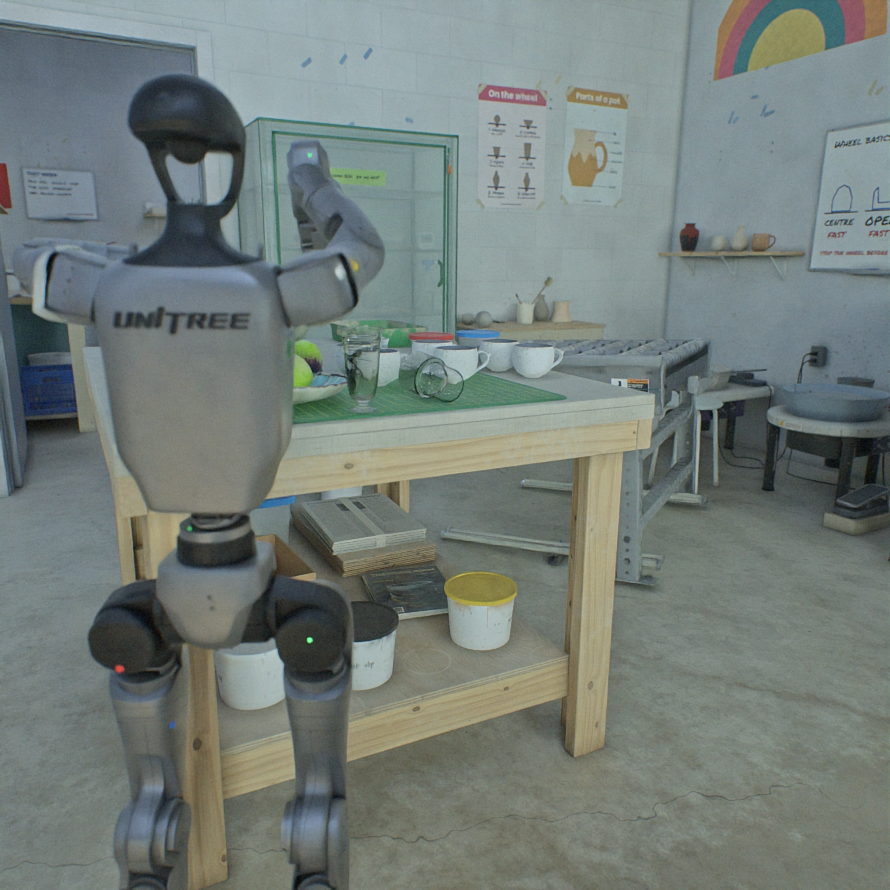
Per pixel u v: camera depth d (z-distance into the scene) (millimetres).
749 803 1628
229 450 863
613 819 1575
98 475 3995
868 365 3957
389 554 2208
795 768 1742
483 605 1713
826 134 4028
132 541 2321
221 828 1389
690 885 1415
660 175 4959
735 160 4584
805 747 1817
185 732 1085
